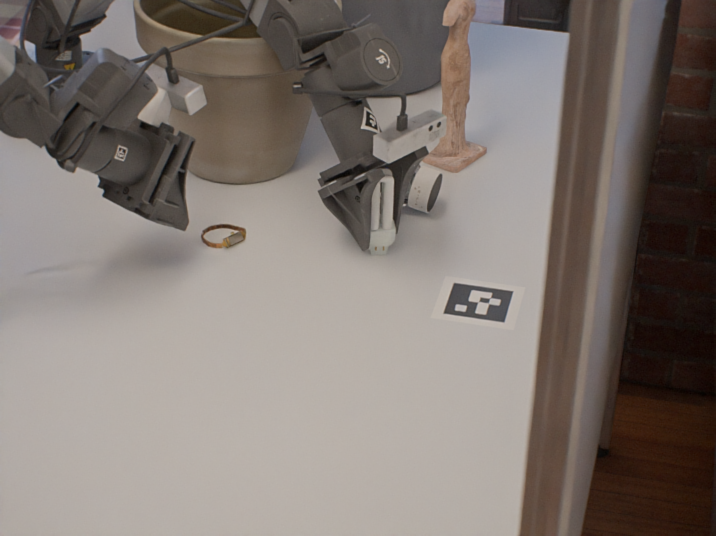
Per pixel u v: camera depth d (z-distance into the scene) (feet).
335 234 6.316
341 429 5.244
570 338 3.601
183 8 6.764
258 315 5.806
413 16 7.098
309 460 5.102
